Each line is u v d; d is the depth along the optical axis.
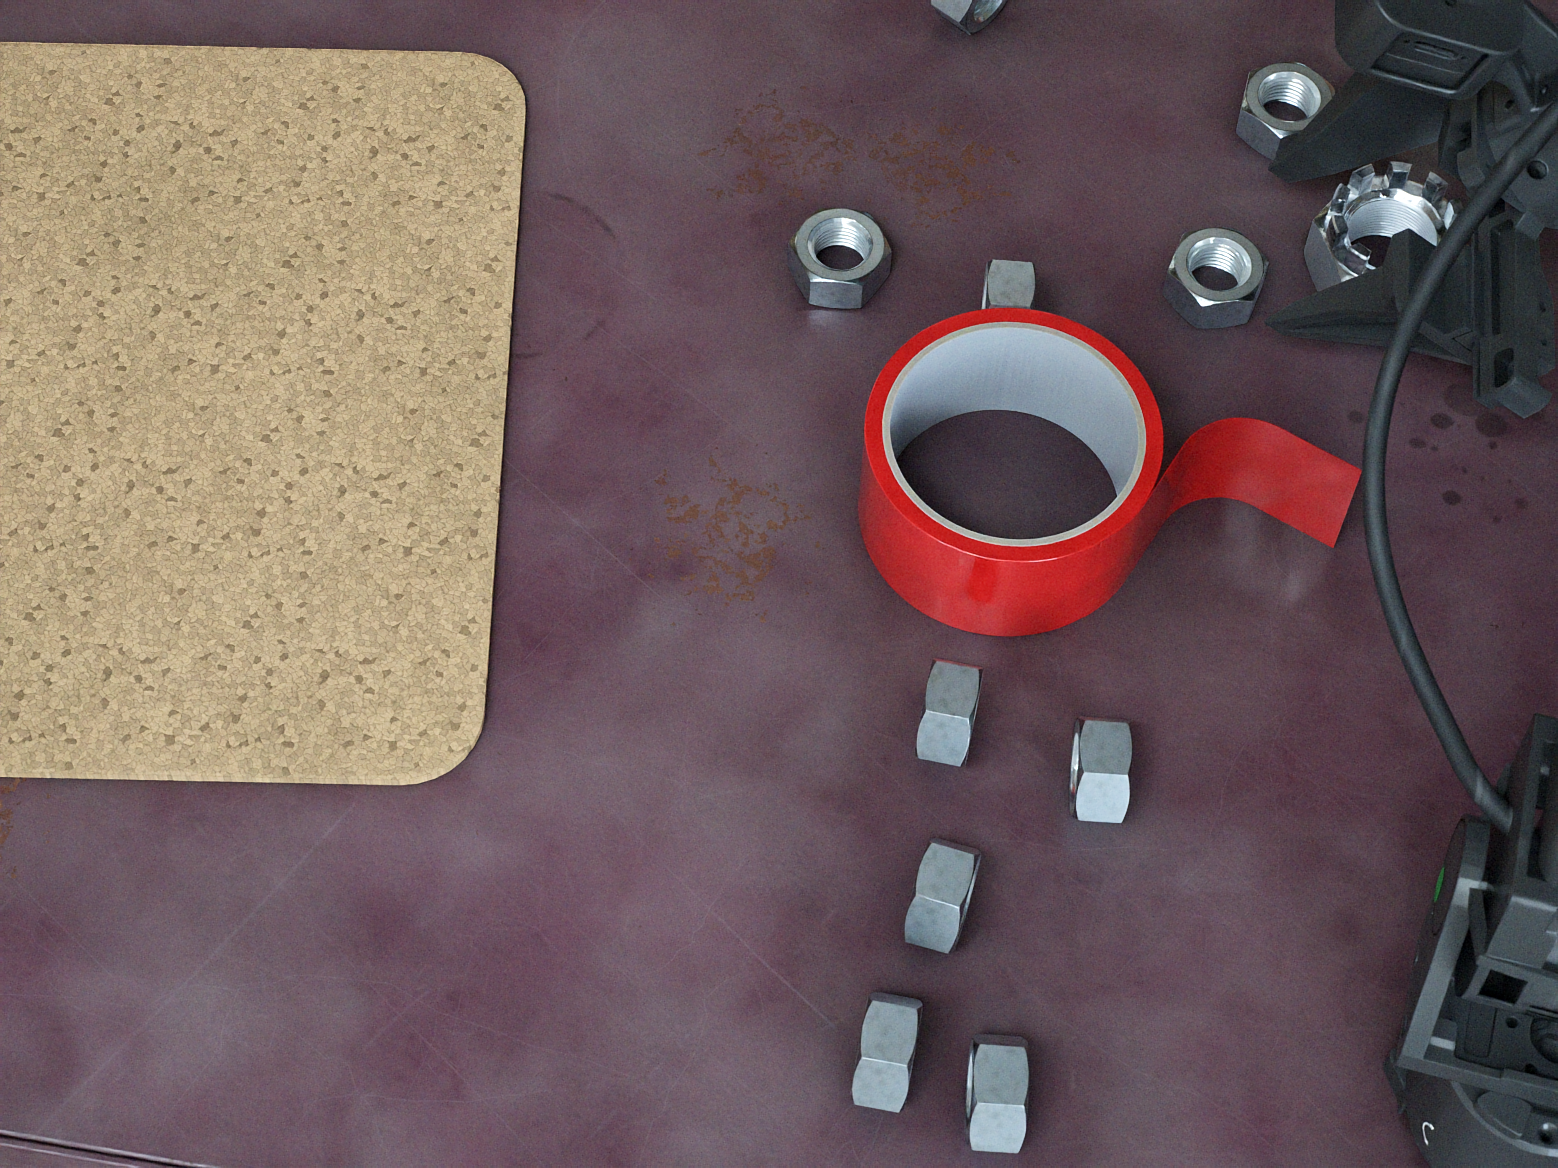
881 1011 0.839
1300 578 0.944
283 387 0.968
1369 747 0.915
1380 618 0.938
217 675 0.916
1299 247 1.007
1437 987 0.778
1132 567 0.941
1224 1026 0.870
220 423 0.961
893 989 0.874
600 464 0.960
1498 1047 0.797
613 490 0.956
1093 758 0.878
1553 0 1.062
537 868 0.891
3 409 0.962
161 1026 0.865
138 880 0.887
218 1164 0.845
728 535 0.948
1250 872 0.894
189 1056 0.860
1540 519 0.956
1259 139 1.020
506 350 0.977
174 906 0.883
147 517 0.943
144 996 0.869
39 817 0.896
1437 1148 0.830
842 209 0.991
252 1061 0.860
